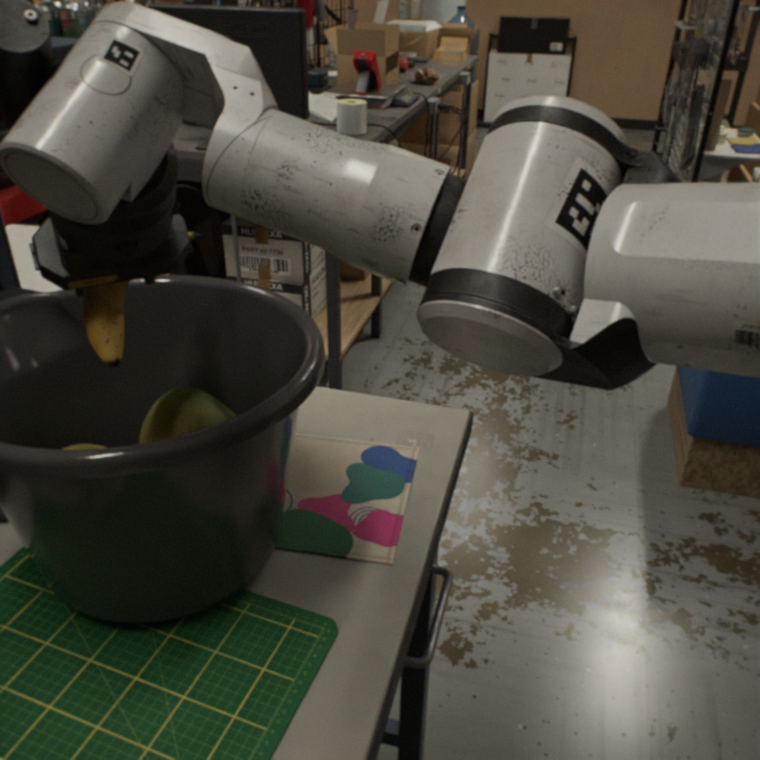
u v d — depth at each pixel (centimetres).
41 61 40.0
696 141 297.4
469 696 163.4
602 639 177.5
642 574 196.4
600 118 35.7
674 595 190.1
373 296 303.6
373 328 312.0
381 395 273.6
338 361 257.8
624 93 682.7
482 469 235.3
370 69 294.3
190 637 67.1
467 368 292.3
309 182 38.6
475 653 173.5
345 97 296.8
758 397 205.9
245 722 59.8
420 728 129.8
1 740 58.2
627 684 166.7
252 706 61.1
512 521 213.9
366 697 62.4
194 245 296.8
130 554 59.6
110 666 64.3
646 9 644.8
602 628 180.4
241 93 39.8
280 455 65.2
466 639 177.0
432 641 79.0
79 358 77.9
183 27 41.2
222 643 66.6
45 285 142.6
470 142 529.0
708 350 32.6
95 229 47.8
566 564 199.2
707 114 288.3
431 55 437.0
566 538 208.0
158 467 52.0
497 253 33.8
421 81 348.7
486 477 231.7
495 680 167.1
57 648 65.8
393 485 86.9
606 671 169.6
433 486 87.1
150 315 80.0
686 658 173.1
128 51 40.4
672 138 391.1
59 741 58.2
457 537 207.8
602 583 193.3
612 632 179.4
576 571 197.0
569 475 233.2
